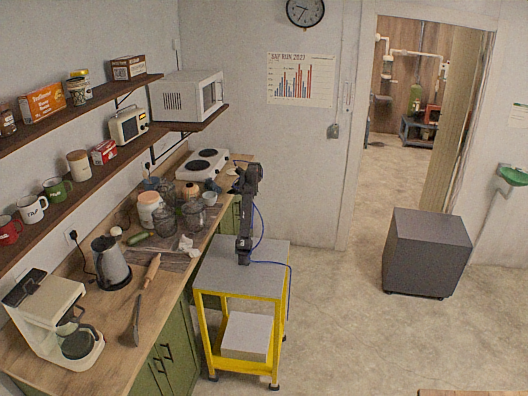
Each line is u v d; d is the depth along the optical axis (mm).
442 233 2351
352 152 2608
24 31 1067
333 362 2117
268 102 2547
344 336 2299
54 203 1225
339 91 2395
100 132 1684
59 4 1208
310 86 2419
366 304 2553
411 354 2132
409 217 2536
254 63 2412
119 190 1936
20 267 1223
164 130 1928
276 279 1572
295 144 2687
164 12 2112
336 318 2443
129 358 1161
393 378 1984
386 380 1976
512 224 2611
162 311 1369
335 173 2746
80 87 1189
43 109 1102
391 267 2469
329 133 2581
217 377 1970
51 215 1155
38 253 1326
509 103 2126
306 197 2918
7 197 1132
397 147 5372
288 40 2275
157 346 1342
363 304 2554
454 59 2750
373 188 4158
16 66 1072
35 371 1062
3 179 1103
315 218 3010
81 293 1076
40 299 986
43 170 1315
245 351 1851
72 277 1517
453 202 2642
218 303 2470
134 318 1328
